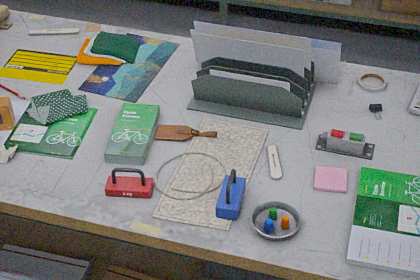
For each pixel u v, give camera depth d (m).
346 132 1.752
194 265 2.233
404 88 1.964
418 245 1.511
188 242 1.547
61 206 1.638
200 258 1.616
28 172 1.728
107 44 2.085
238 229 1.574
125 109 1.864
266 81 1.770
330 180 1.677
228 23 3.694
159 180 1.699
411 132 1.819
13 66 2.078
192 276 2.200
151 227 1.582
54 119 1.867
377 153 1.760
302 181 1.688
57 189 1.681
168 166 1.736
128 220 1.600
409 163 1.730
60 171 1.729
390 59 3.477
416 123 1.847
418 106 1.871
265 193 1.659
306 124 1.851
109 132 1.840
